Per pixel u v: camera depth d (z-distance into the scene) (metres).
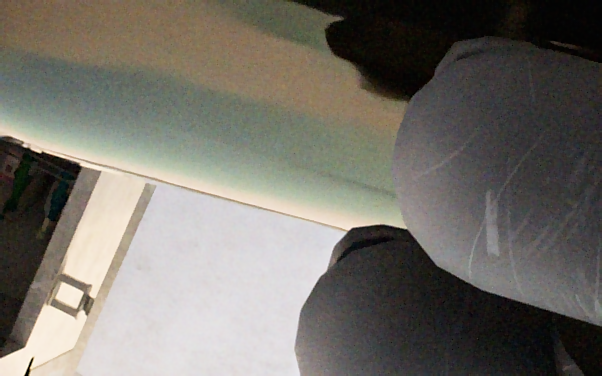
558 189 0.090
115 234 4.185
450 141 0.092
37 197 4.264
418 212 0.096
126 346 3.637
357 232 0.122
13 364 3.644
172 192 3.610
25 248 4.392
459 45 0.104
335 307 0.112
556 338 0.109
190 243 3.616
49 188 4.379
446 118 0.093
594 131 0.090
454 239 0.094
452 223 0.093
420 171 0.094
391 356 0.109
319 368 0.113
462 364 0.108
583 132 0.090
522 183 0.090
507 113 0.091
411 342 0.109
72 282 3.707
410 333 0.109
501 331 0.109
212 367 3.633
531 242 0.091
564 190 0.089
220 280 3.619
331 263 0.123
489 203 0.091
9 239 4.398
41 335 3.816
